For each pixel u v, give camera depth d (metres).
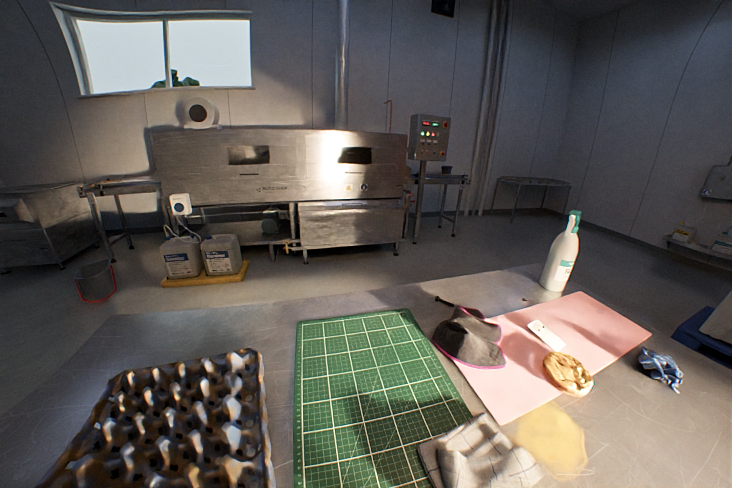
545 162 4.775
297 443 0.308
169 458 0.243
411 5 3.007
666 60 2.708
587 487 0.240
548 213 5.131
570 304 0.640
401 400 0.384
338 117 2.672
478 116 3.945
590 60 3.771
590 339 0.503
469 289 0.721
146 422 0.271
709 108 2.400
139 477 0.229
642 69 3.004
